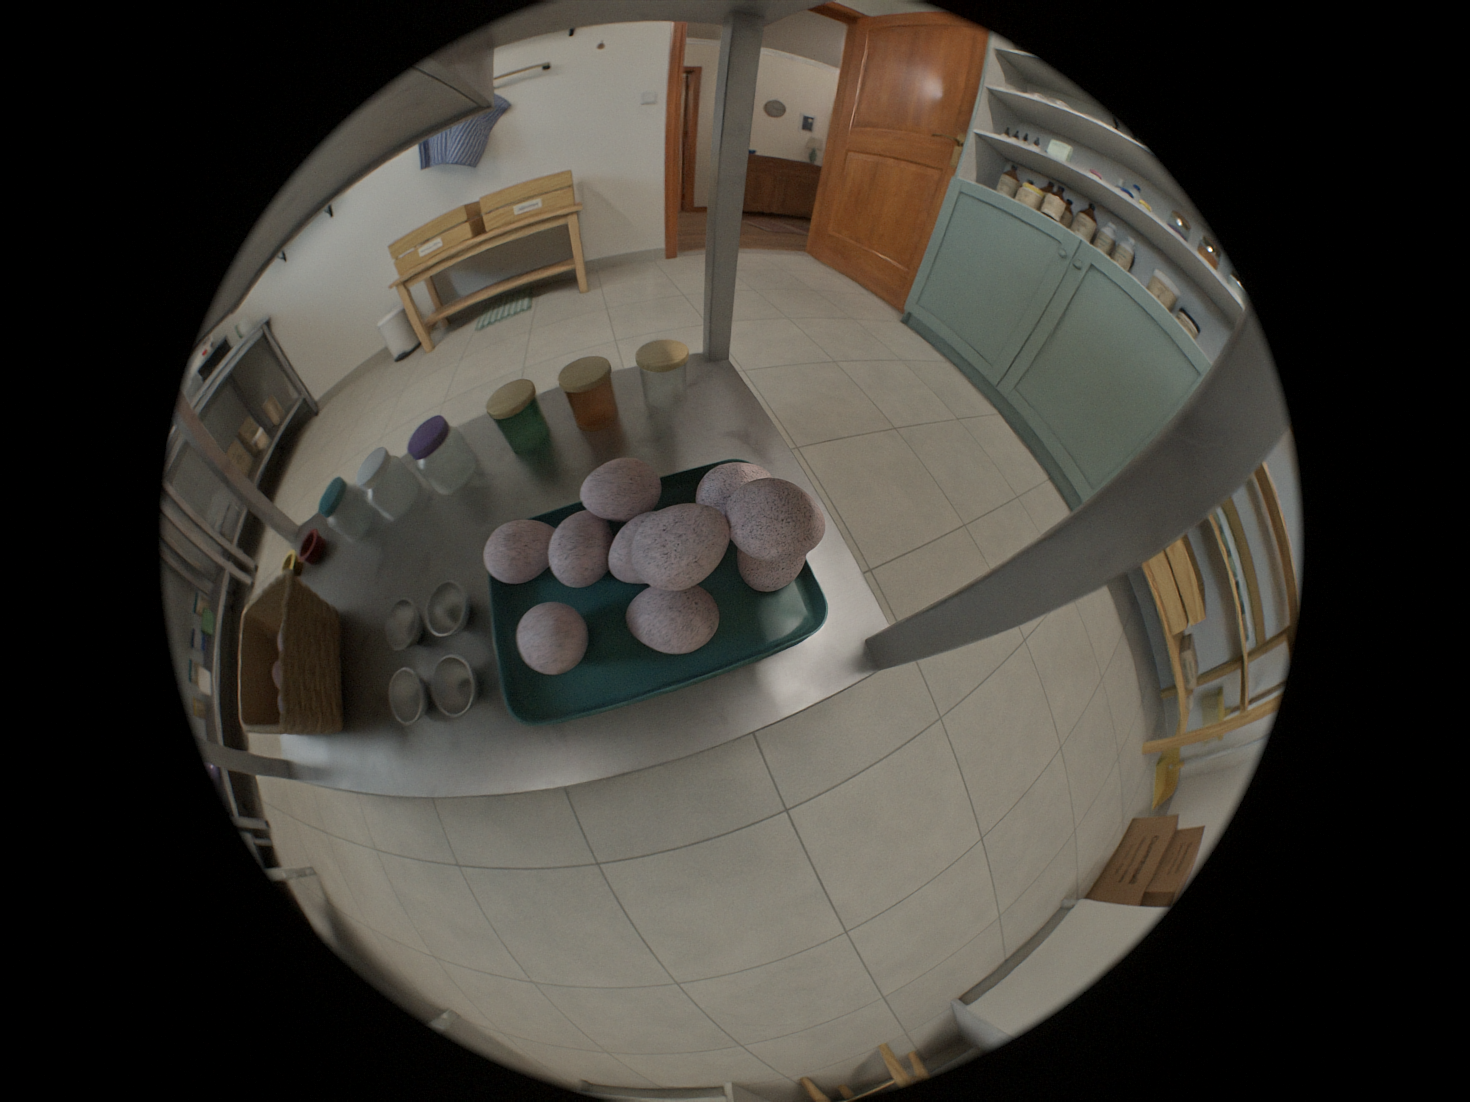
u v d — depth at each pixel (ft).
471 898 0.736
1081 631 1.871
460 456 1.353
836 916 0.979
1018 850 1.026
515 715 0.703
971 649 1.798
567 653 0.698
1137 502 0.210
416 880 0.632
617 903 0.977
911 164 2.211
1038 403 2.539
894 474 2.433
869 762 1.473
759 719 0.950
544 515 0.996
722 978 0.710
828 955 0.805
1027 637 1.844
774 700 0.981
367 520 1.112
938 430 2.793
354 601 0.916
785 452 1.463
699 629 0.765
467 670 0.887
